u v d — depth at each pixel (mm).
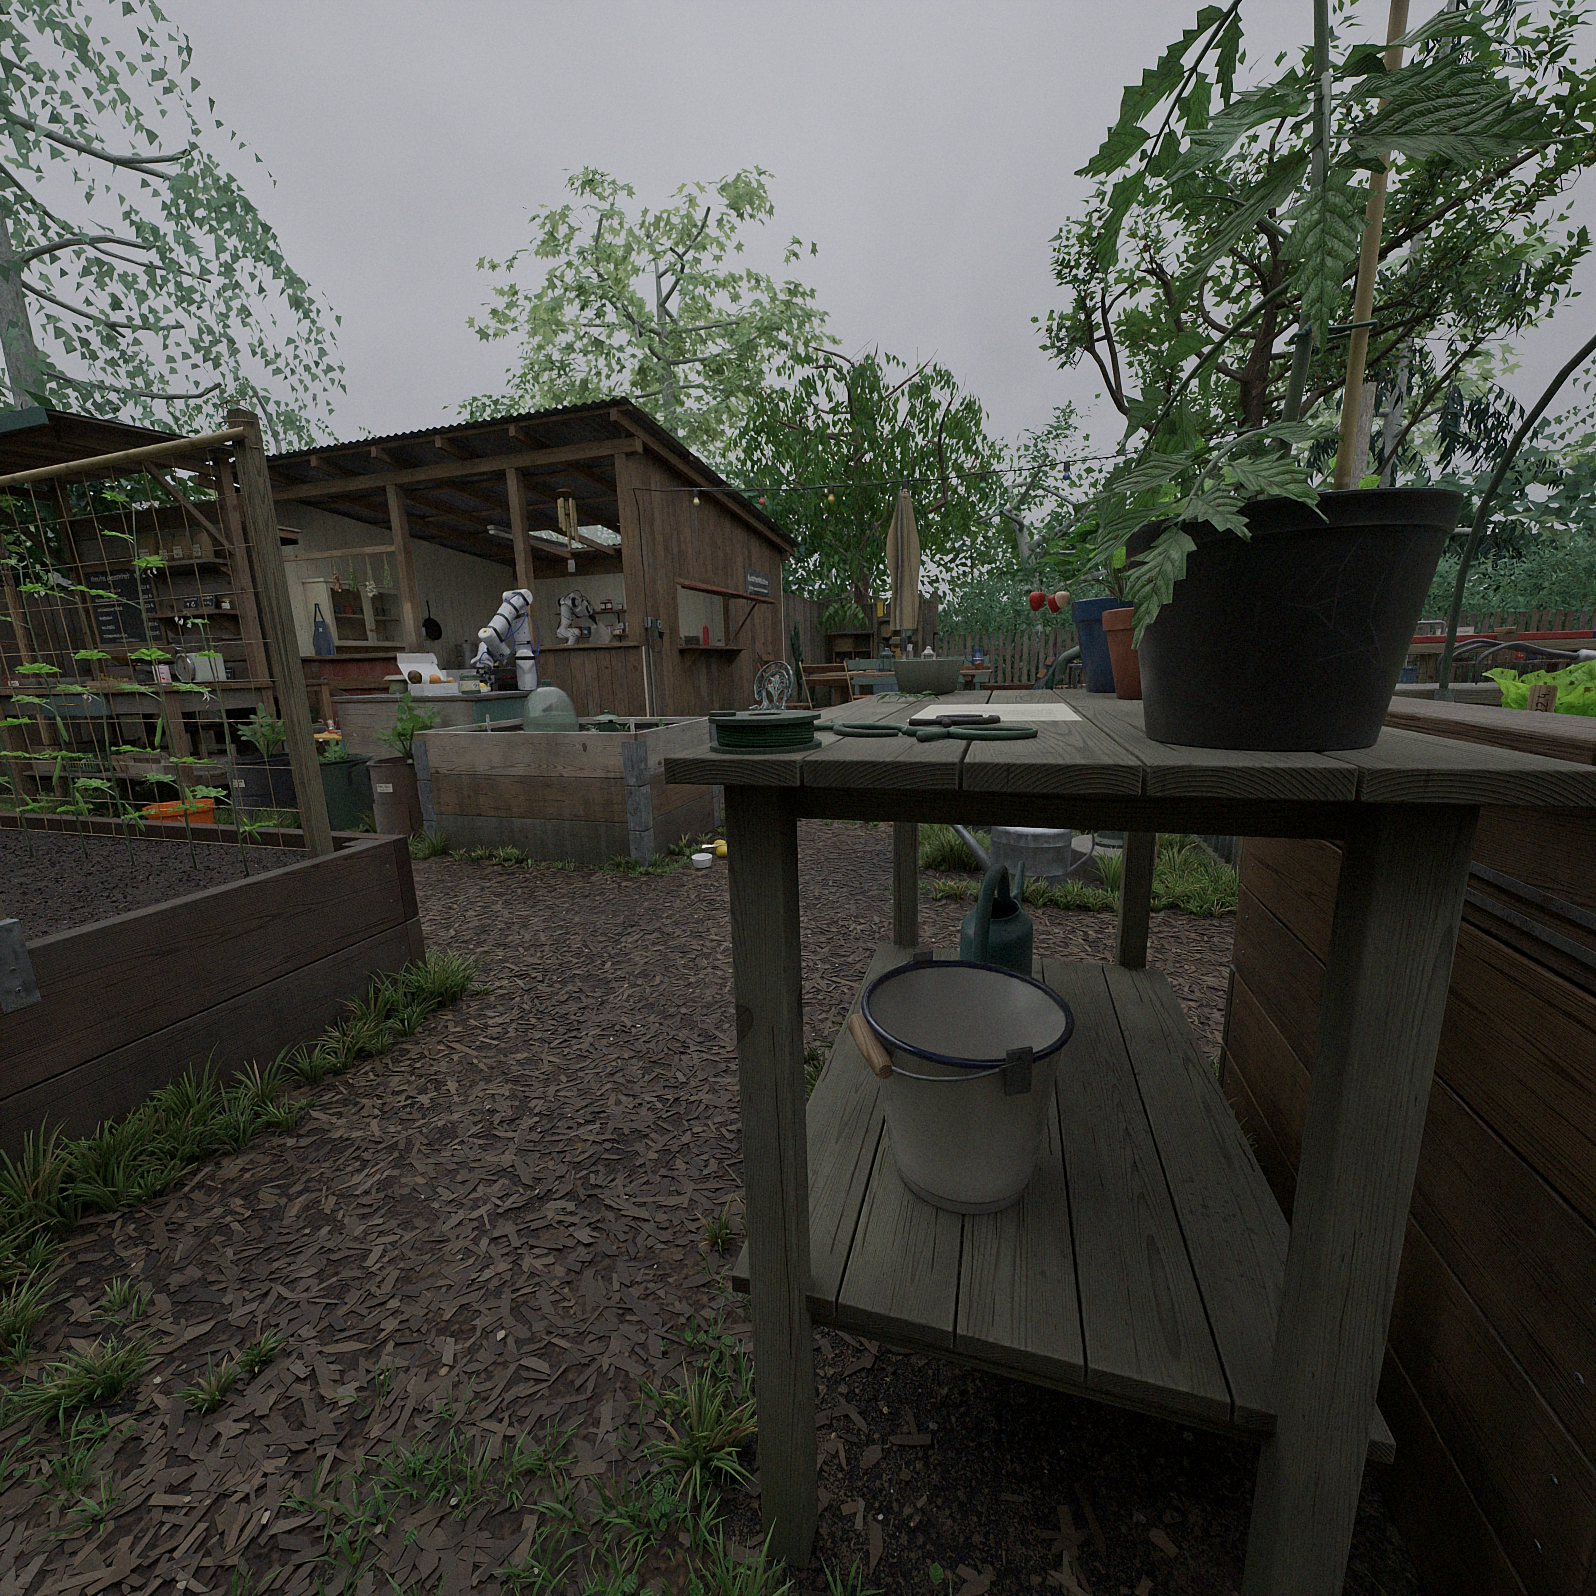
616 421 4632
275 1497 720
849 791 528
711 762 466
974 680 6971
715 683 6552
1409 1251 663
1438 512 366
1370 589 375
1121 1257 637
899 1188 728
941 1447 750
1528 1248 517
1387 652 392
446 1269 988
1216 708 424
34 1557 677
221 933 1340
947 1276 623
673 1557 663
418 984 1696
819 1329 883
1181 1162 753
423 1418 792
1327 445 14186
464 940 2199
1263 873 1062
